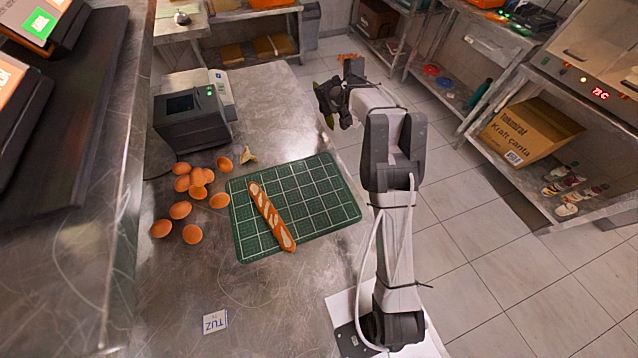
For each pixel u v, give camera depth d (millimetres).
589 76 1013
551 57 1119
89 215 191
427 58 2397
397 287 319
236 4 2062
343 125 676
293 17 2547
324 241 546
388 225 326
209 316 453
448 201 1605
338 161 686
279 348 428
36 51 268
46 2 310
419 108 2180
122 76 308
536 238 1455
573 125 1355
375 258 524
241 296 478
